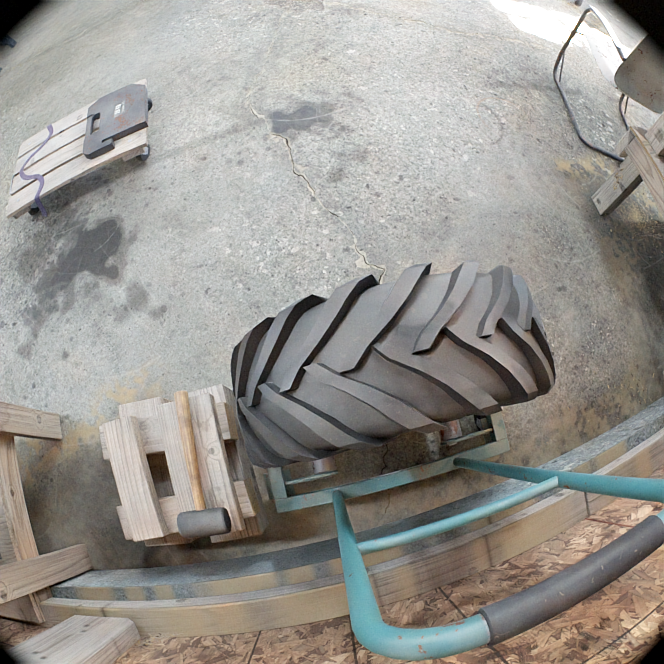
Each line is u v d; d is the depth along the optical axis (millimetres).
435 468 981
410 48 1578
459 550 767
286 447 550
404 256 1273
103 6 1895
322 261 1268
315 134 1405
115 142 1235
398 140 1400
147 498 831
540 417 1143
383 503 1087
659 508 576
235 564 962
